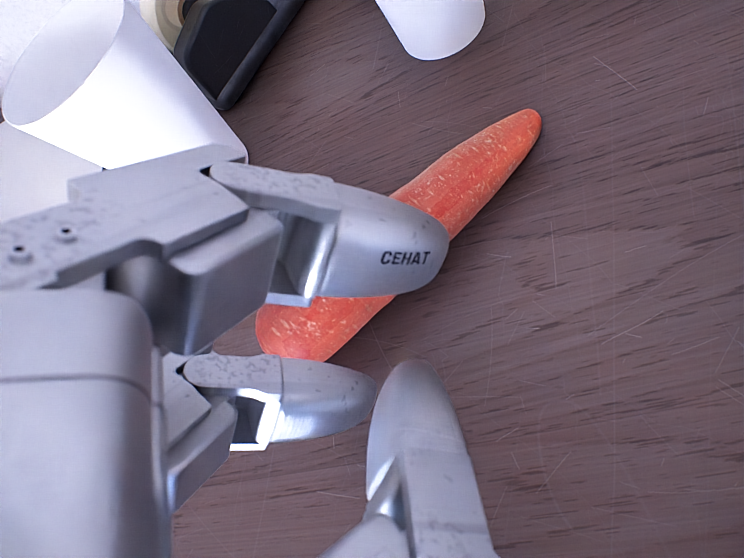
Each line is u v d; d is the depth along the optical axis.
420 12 0.235
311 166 0.276
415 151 0.250
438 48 0.258
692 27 0.212
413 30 0.248
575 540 0.163
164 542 0.050
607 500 0.164
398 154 0.254
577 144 0.215
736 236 0.176
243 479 0.223
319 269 0.103
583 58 0.229
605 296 0.188
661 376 0.170
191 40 0.280
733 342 0.165
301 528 0.204
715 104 0.196
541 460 0.176
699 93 0.200
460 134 0.242
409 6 0.232
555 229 0.205
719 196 0.183
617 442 0.169
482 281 0.210
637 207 0.194
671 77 0.208
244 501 0.219
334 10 0.319
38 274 0.058
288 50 0.323
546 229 0.207
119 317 0.055
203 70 0.293
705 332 0.169
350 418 0.142
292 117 0.297
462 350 0.203
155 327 0.081
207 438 0.112
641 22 0.223
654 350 0.174
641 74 0.214
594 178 0.206
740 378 0.160
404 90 0.268
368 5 0.306
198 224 0.076
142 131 0.225
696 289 0.175
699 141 0.193
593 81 0.223
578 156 0.213
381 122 0.266
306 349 0.196
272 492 0.215
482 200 0.206
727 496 0.151
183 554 0.222
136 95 0.213
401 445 0.094
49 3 0.409
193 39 0.281
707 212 0.183
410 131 0.256
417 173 0.244
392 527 0.081
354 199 0.104
